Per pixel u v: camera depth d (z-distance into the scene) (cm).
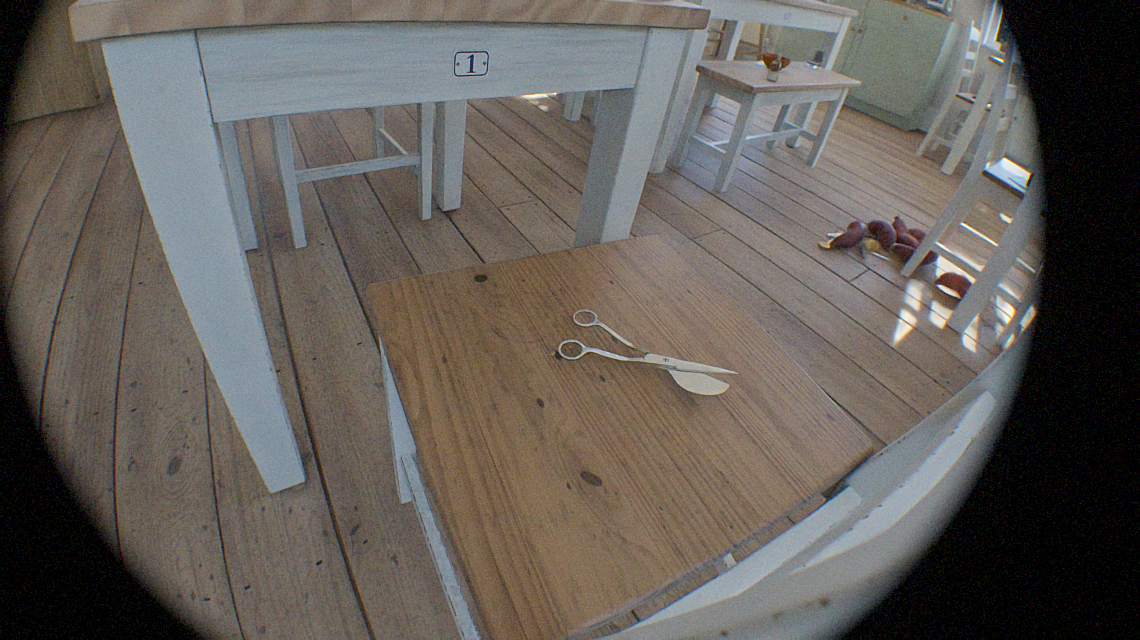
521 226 146.0
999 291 119.0
